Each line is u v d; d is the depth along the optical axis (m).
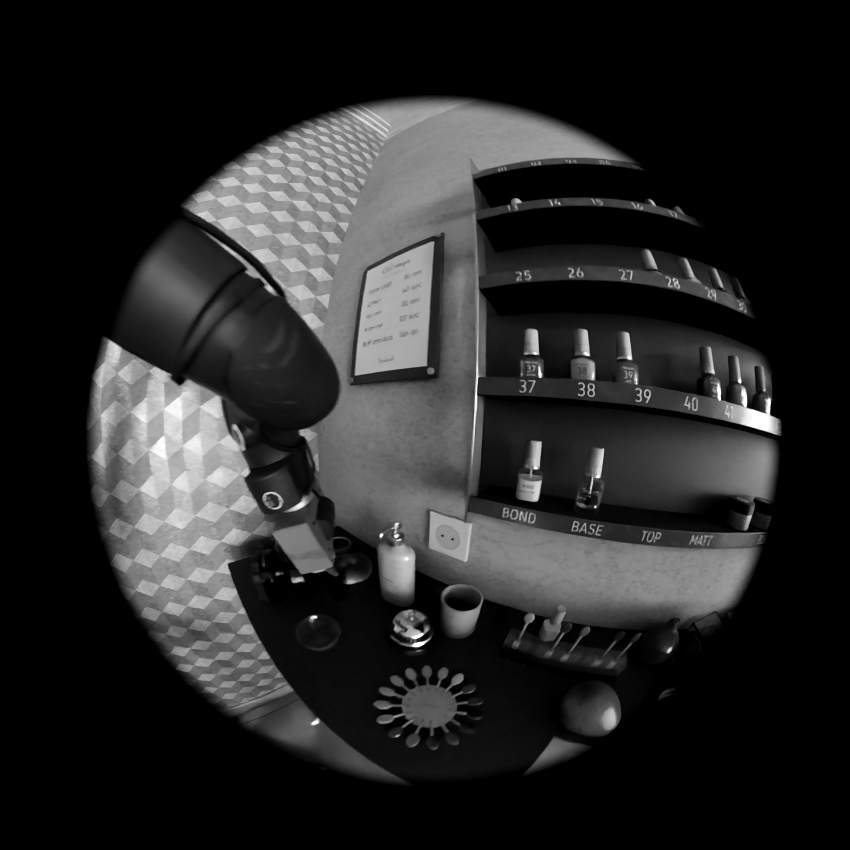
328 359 0.154
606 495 0.226
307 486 0.251
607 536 0.164
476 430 0.244
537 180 0.155
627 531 0.152
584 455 0.242
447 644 0.245
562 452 0.258
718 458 0.121
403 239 0.386
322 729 0.256
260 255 0.331
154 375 0.195
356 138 0.284
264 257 0.343
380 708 0.125
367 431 0.482
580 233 0.172
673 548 0.168
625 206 0.085
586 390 0.171
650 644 0.111
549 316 0.246
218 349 0.074
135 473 0.164
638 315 0.172
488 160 0.225
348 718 0.101
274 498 0.198
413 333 0.369
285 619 0.236
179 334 0.050
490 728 0.096
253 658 0.336
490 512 0.235
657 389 0.129
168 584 0.188
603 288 0.153
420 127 0.274
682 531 0.113
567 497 0.257
